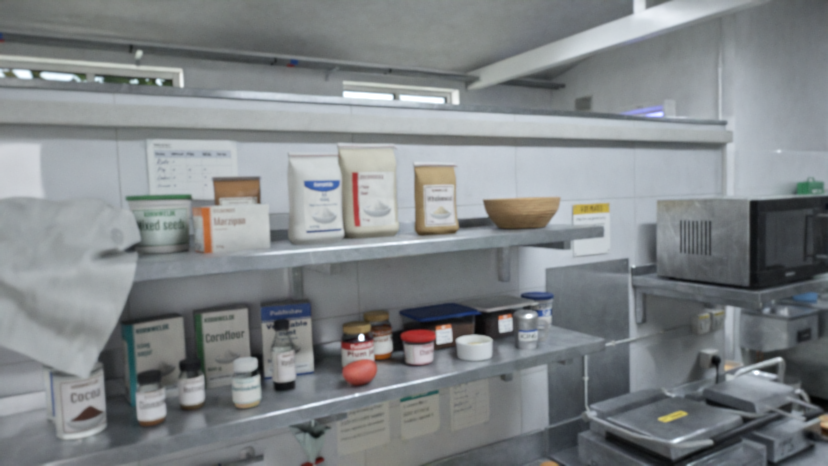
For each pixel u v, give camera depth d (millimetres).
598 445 1886
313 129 1528
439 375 1412
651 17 3725
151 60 4152
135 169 1359
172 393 1319
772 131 4673
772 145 4682
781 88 4714
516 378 1980
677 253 2085
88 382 1107
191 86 4295
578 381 2125
